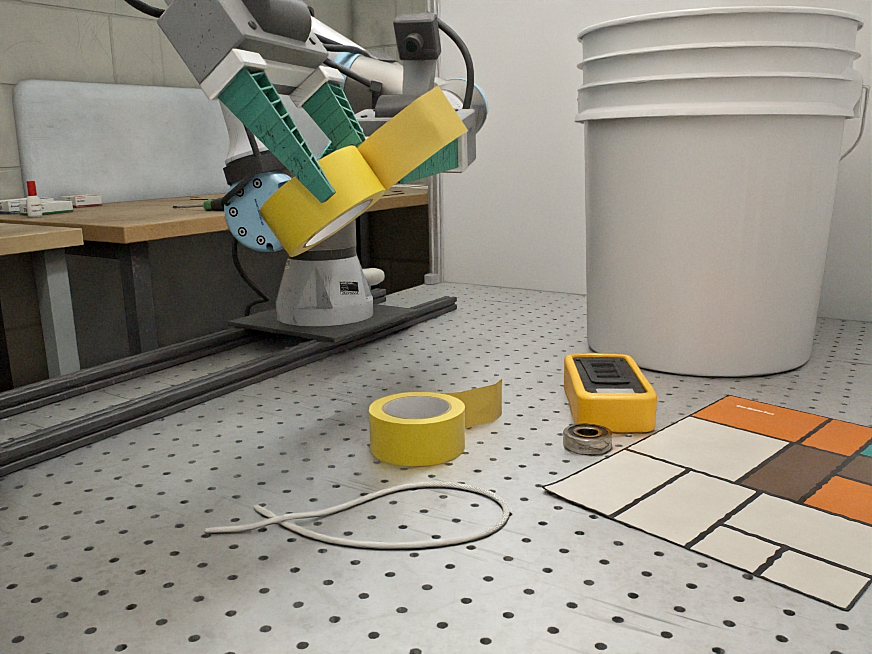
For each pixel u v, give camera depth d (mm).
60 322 1335
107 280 2033
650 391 647
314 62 525
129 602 409
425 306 1071
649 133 753
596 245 851
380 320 962
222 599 411
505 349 914
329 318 935
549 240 1252
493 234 1306
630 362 734
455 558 450
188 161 2214
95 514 510
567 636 376
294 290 941
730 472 559
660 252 775
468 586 421
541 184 1239
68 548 466
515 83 1226
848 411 682
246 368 782
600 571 433
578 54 1160
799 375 791
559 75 1184
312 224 466
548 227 1248
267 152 797
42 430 612
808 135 727
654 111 734
